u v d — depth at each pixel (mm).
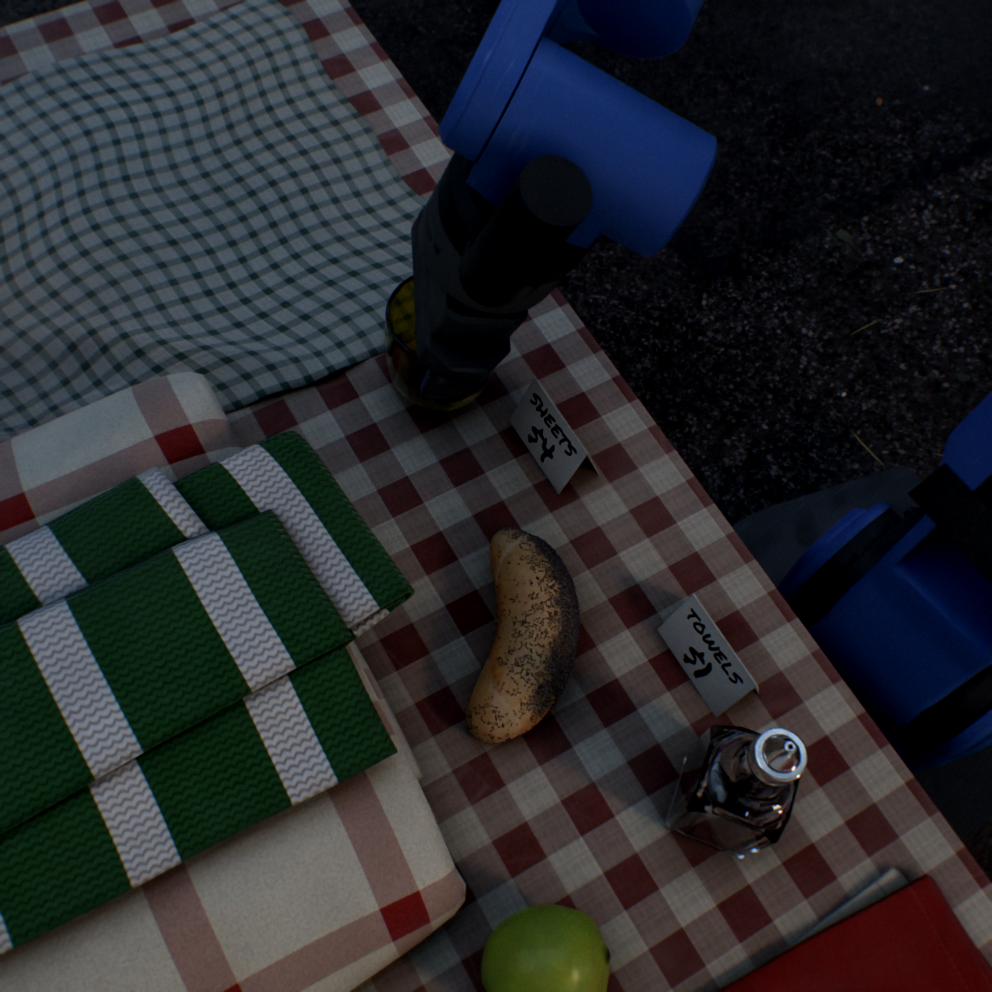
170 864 556
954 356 1756
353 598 612
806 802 691
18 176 880
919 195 1906
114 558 606
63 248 851
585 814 680
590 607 742
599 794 686
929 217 1884
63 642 576
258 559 609
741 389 1706
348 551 625
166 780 566
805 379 1721
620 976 640
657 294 1780
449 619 733
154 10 972
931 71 2044
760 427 1677
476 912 652
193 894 568
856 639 838
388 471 780
